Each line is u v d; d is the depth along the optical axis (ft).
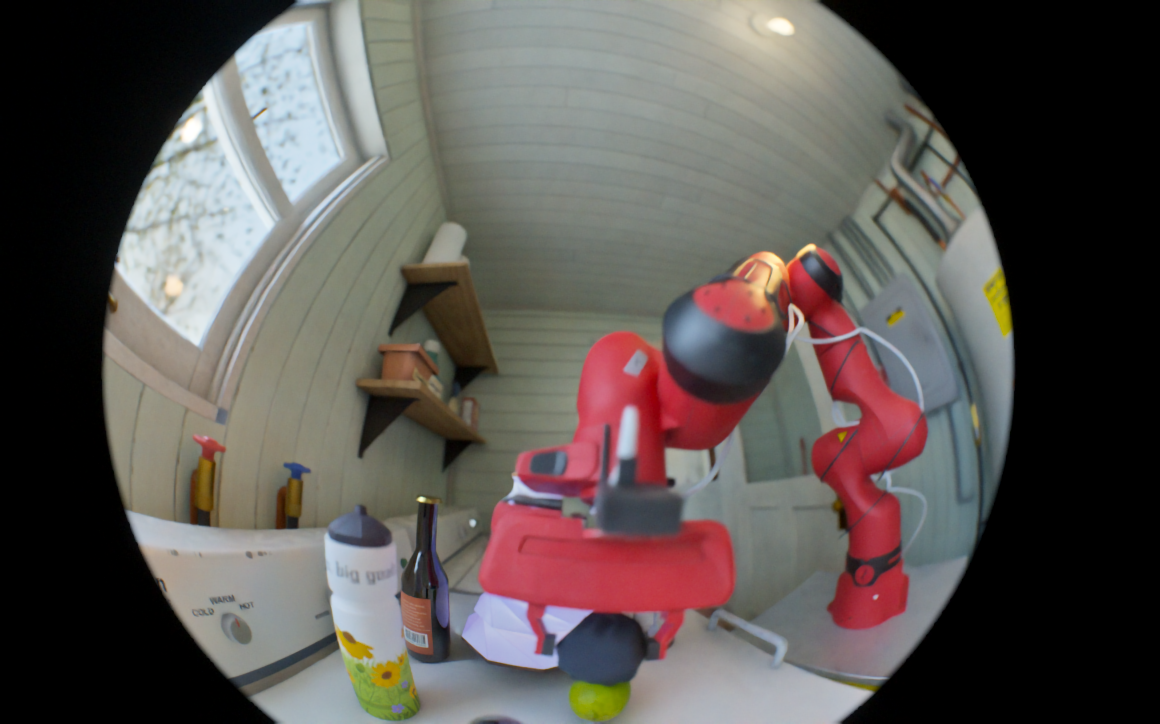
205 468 0.316
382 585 0.401
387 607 0.387
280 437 0.946
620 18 0.910
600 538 0.520
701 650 0.537
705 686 0.319
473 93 1.804
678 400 0.650
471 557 2.269
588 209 3.518
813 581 0.937
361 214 1.539
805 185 2.311
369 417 1.921
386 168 1.659
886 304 1.922
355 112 1.076
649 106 1.962
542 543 0.553
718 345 0.470
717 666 0.403
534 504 0.656
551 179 3.048
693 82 1.524
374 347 2.049
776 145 1.933
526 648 0.566
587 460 0.619
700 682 0.349
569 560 0.521
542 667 0.482
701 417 0.621
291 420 1.055
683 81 1.547
